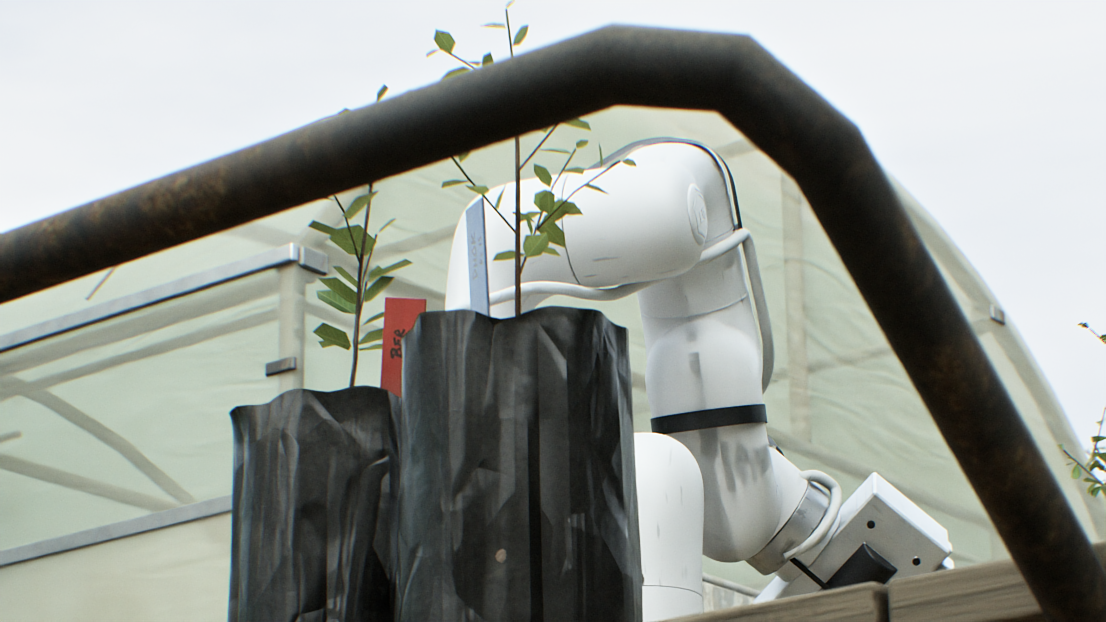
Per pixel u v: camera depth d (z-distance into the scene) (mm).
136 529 4376
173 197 929
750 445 1926
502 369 1287
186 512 4315
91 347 4537
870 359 5775
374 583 1383
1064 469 6469
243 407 1426
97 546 4430
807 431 5512
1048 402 6456
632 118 5166
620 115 5133
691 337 1916
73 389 4542
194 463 4339
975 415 877
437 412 1292
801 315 5567
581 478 1277
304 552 1386
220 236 4549
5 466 4611
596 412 1292
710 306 1935
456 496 1274
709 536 1952
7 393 4645
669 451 1766
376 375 4423
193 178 925
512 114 851
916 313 856
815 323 5608
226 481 4291
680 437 1925
